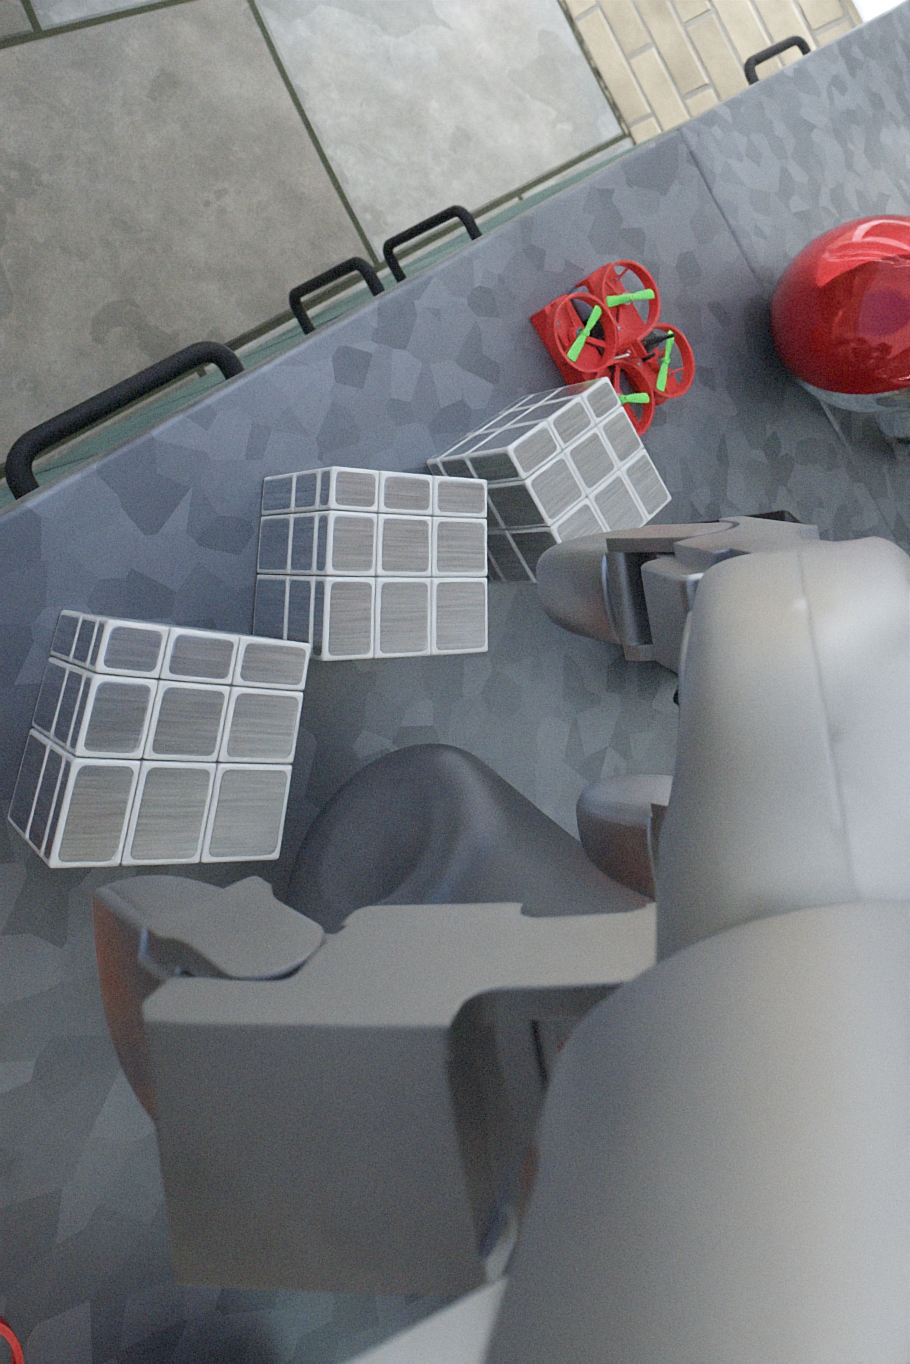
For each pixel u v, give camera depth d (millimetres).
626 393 434
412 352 355
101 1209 174
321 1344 191
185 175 1101
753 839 73
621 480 342
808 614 105
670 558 169
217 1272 62
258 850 199
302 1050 68
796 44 867
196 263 1075
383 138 1367
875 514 546
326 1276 62
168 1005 71
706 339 490
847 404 477
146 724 193
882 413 485
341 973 76
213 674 210
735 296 521
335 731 273
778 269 559
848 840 71
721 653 100
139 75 1092
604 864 172
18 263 906
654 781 180
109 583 240
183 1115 66
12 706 208
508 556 330
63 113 999
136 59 1095
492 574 340
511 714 324
